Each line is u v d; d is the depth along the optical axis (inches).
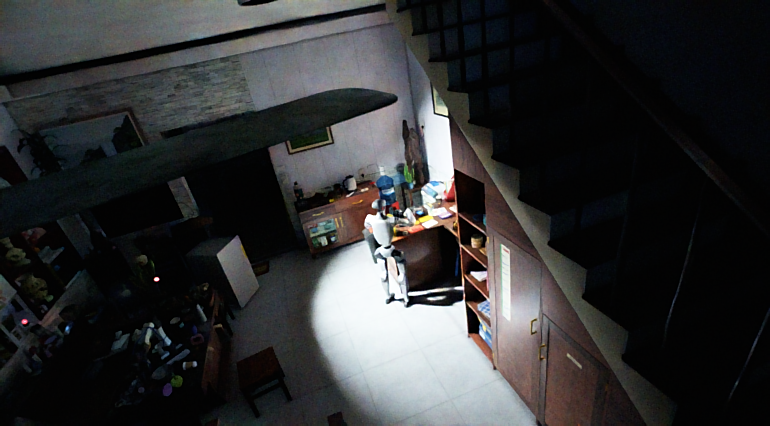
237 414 124.95
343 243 210.21
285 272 201.99
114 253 171.69
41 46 96.67
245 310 177.52
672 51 72.71
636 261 68.45
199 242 185.01
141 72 155.31
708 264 68.31
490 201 89.94
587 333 70.08
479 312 120.89
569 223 72.28
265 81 179.85
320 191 211.67
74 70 155.87
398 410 114.85
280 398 127.46
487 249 99.27
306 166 203.29
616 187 72.61
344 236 208.55
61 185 12.41
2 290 123.31
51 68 153.33
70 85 149.87
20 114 156.36
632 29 78.86
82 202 11.17
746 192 39.22
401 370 128.28
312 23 175.85
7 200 11.74
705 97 69.69
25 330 128.15
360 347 141.65
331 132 199.07
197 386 111.36
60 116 160.81
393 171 220.64
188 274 205.38
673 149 77.87
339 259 203.39
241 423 121.48
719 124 68.85
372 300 165.84
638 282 67.61
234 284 173.69
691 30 68.56
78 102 160.73
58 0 58.32
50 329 132.85
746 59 62.23
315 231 206.37
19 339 125.47
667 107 45.00
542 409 96.97
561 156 76.79
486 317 117.75
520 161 76.00
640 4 75.77
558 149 77.98
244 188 292.17
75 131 164.17
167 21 99.61
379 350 138.45
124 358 139.28
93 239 167.78
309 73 184.44
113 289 158.62
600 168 81.54
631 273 69.50
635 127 81.00
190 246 186.18
